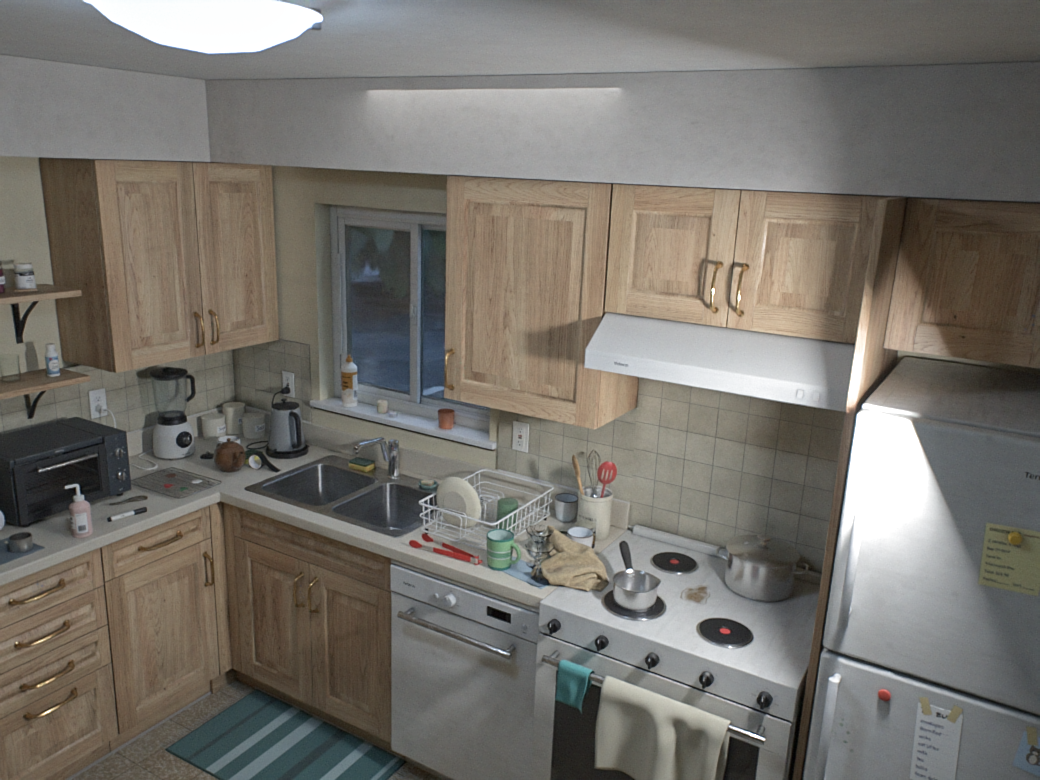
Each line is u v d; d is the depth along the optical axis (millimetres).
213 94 3239
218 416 3883
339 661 3182
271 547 3246
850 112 2110
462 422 3507
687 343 2423
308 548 3148
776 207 2269
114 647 3041
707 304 2424
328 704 3267
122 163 3039
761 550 2615
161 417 3587
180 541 3206
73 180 3037
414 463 3552
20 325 3128
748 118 2239
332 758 3196
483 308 2830
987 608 1833
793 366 2259
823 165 2168
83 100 2863
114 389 3523
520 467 3285
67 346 3281
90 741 3027
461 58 2200
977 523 1807
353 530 2998
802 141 2182
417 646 2917
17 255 3112
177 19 1320
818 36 1634
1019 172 1956
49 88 2764
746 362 2314
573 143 2512
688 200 2389
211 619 3405
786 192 2248
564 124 2514
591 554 2712
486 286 2805
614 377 2766
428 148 2783
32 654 2781
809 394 2209
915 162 2060
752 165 2258
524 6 1421
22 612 2726
